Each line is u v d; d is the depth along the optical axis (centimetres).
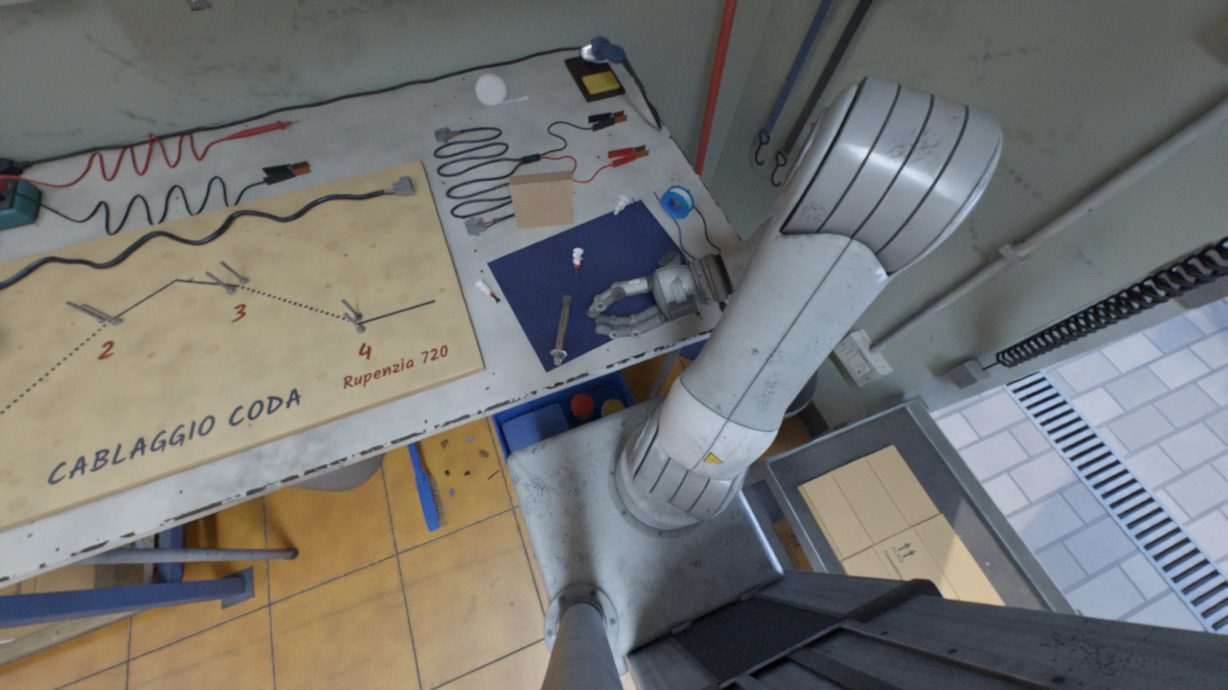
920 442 88.3
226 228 63.7
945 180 20.2
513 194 60.5
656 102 107.4
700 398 34.0
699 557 54.9
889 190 21.1
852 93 21.7
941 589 76.1
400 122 77.0
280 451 51.7
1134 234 55.1
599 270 63.6
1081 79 55.1
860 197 21.7
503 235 66.5
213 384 53.6
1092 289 60.6
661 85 103.7
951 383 85.5
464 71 83.0
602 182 71.7
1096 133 55.4
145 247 62.4
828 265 24.4
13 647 87.6
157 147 73.2
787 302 26.7
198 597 99.8
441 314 58.5
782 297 26.8
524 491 58.0
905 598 34.6
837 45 81.2
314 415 52.1
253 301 58.8
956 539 79.7
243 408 52.3
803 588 47.5
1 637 84.5
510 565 118.1
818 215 23.3
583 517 56.7
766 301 27.7
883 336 96.9
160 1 61.3
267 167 69.9
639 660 47.2
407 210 66.3
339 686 105.9
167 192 68.9
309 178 70.8
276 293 59.4
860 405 110.6
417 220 65.5
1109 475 132.0
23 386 53.0
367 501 124.5
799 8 90.3
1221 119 45.0
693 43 97.3
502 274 62.9
